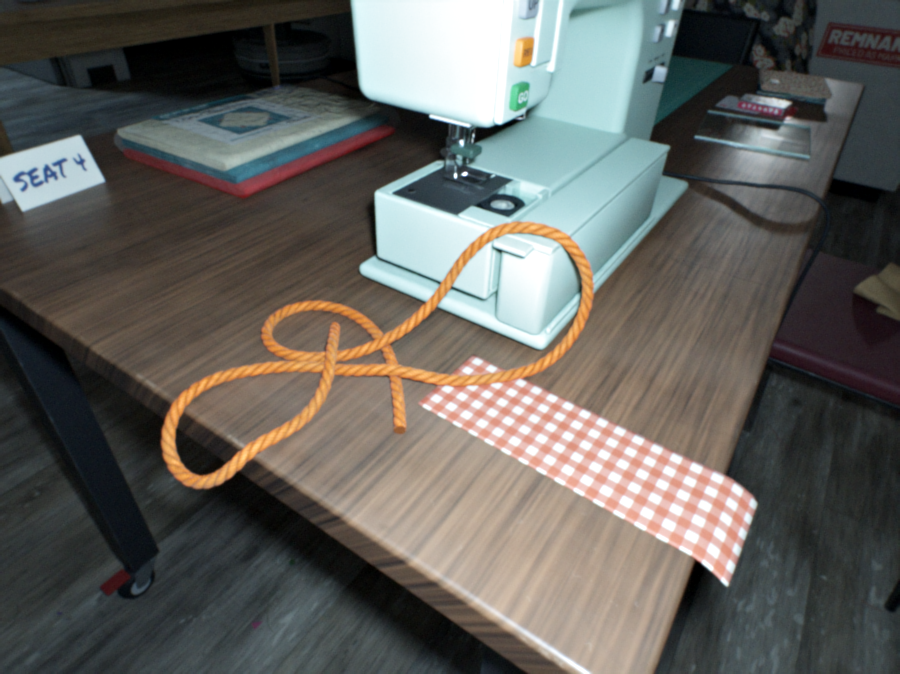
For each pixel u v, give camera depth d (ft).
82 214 1.852
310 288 1.558
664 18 1.739
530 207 1.360
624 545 0.967
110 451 2.766
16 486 3.948
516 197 1.400
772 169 2.433
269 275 1.603
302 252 1.712
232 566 3.544
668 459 1.119
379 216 1.402
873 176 8.265
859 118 8.031
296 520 3.822
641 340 1.429
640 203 1.679
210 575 3.492
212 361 1.301
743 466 4.350
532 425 1.178
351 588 3.462
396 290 1.567
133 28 5.597
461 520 0.993
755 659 3.225
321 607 3.362
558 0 1.105
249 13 6.561
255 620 3.287
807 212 2.091
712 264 1.753
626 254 1.691
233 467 1.068
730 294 1.619
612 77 1.717
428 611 3.369
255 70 11.889
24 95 11.097
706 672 3.159
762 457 4.430
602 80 1.738
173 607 3.328
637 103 1.826
